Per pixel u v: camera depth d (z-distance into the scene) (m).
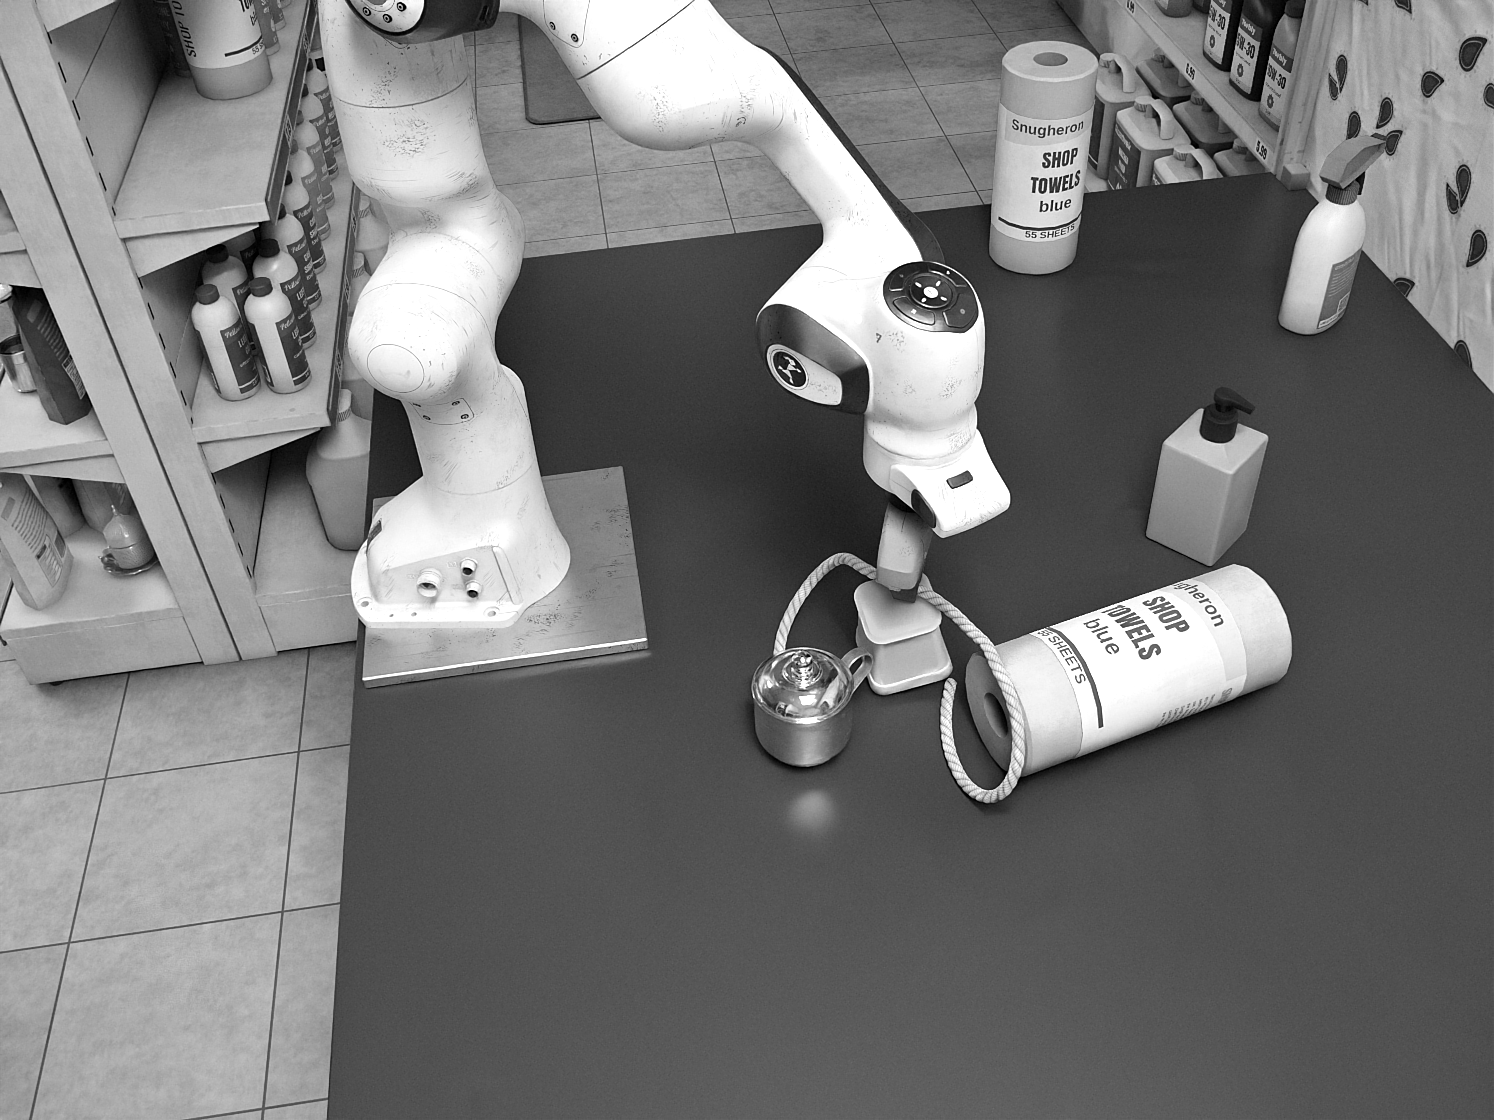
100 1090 1.885
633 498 1.593
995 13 4.353
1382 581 1.447
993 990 1.130
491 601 1.442
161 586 2.400
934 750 1.312
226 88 2.152
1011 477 1.592
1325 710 1.326
